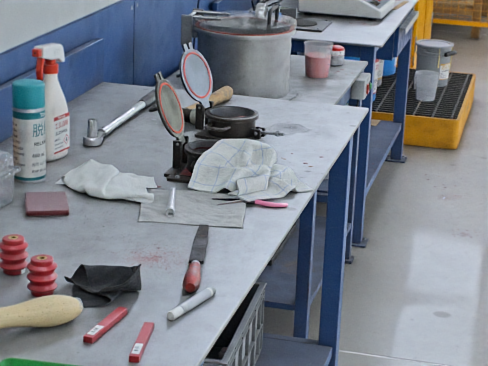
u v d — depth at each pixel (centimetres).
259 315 322.8
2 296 196.9
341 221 325.7
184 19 370.4
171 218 235.2
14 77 290.6
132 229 228.9
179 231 228.9
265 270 395.9
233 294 201.5
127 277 201.2
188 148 261.2
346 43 440.6
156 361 177.0
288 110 318.5
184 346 182.1
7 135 282.5
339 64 420.5
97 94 326.5
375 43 440.2
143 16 378.0
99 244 220.8
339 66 420.2
